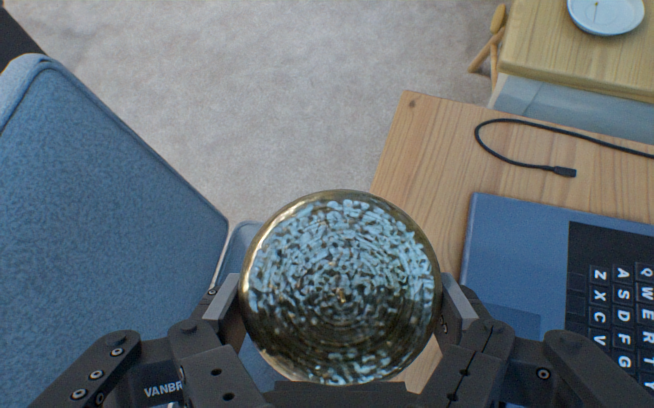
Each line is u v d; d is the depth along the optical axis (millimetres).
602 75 466
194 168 1316
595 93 514
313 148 1309
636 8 483
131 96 1447
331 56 1445
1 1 1219
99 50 1543
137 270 486
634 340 346
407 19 1483
